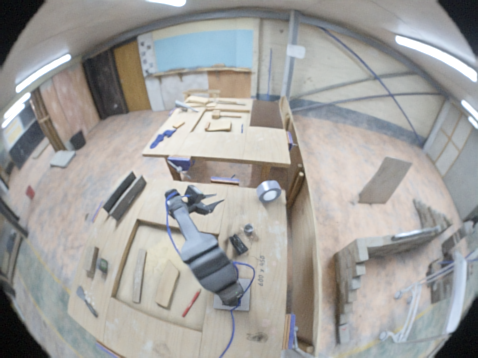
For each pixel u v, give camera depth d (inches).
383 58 76.18
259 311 21.60
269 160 46.06
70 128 100.17
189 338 17.44
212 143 50.96
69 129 99.09
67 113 90.35
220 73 114.56
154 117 133.99
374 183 64.19
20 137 81.17
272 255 28.71
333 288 48.00
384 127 123.42
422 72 58.84
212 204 27.77
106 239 28.14
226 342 17.51
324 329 36.93
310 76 107.50
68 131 98.27
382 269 49.05
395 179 60.56
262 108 68.47
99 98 125.64
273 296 23.40
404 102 96.39
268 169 54.66
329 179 85.95
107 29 47.83
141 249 28.90
